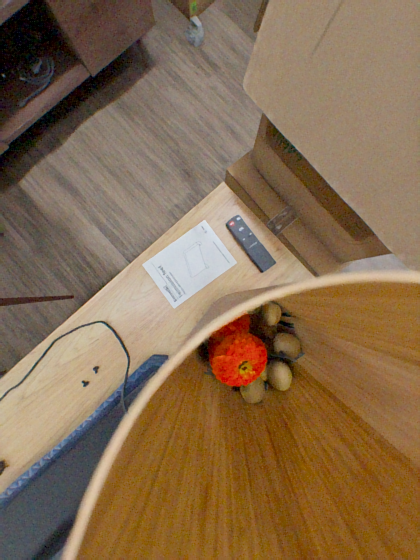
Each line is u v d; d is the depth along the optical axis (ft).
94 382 1.119
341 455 0.491
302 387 0.749
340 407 0.570
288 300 0.712
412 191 0.528
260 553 0.357
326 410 0.606
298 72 0.551
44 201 2.666
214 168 2.669
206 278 1.139
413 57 0.406
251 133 2.690
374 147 0.530
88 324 1.117
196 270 1.142
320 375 0.693
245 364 0.670
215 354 0.700
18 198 2.672
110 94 2.739
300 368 0.817
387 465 0.410
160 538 0.279
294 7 0.484
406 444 0.396
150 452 0.308
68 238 2.636
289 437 0.609
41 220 2.653
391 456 0.412
